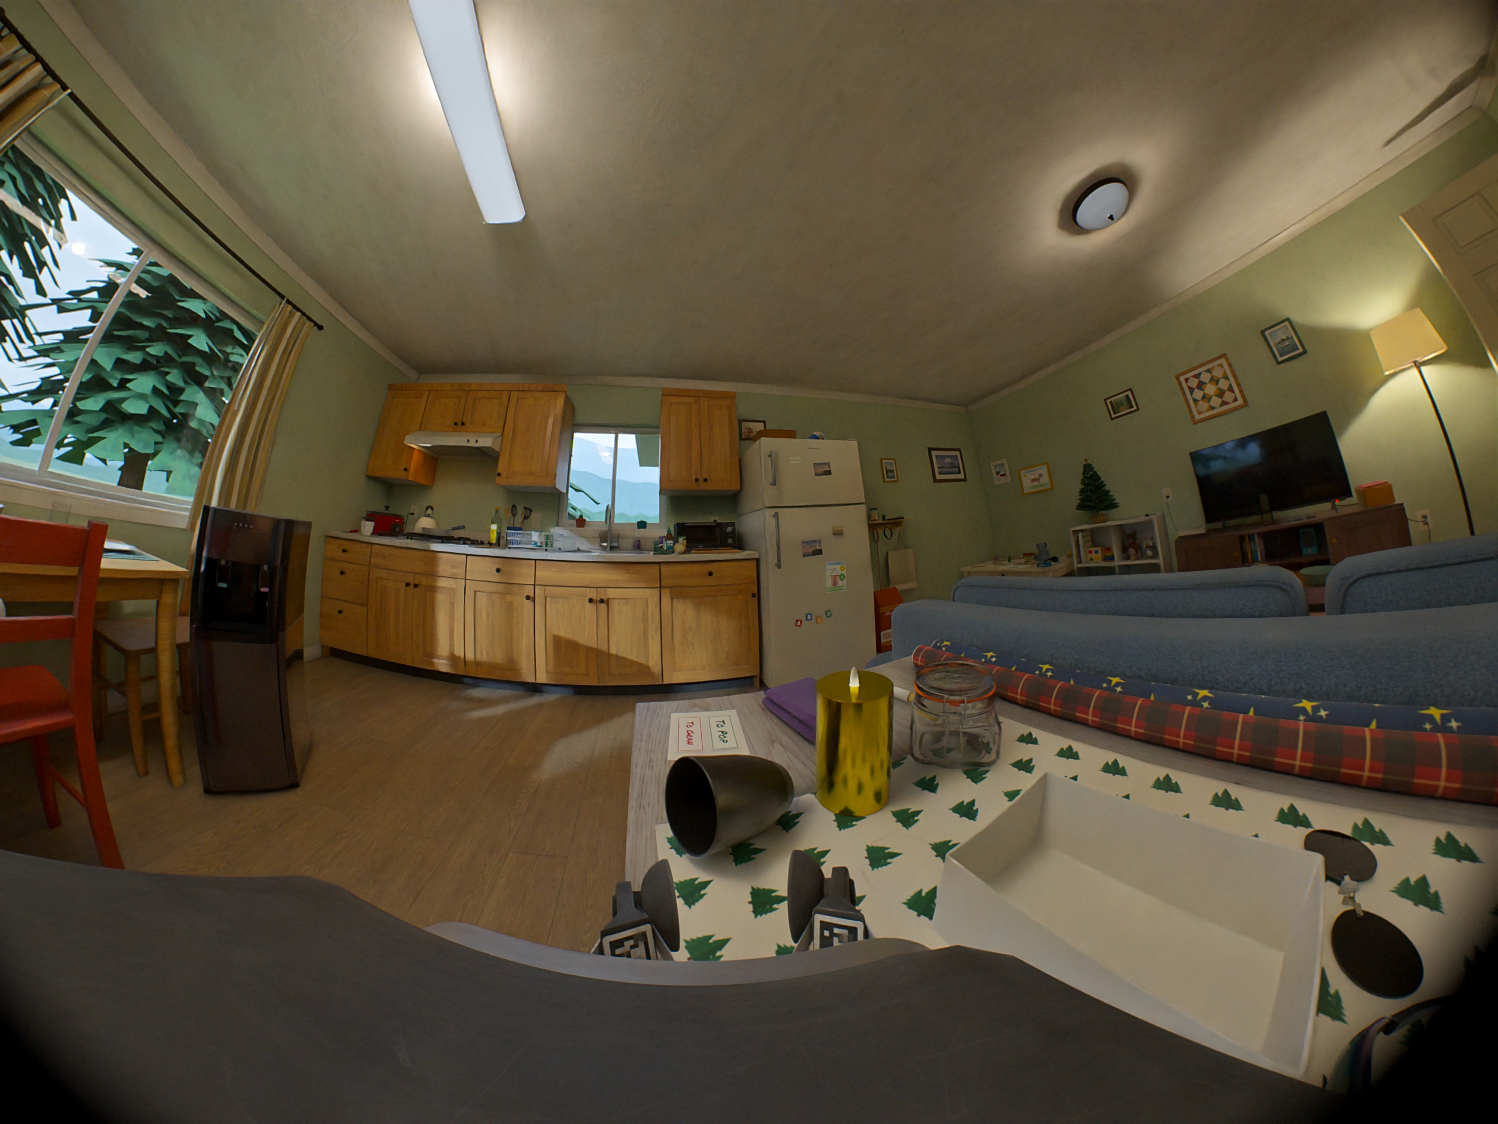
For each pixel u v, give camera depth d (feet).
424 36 1.334
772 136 3.132
